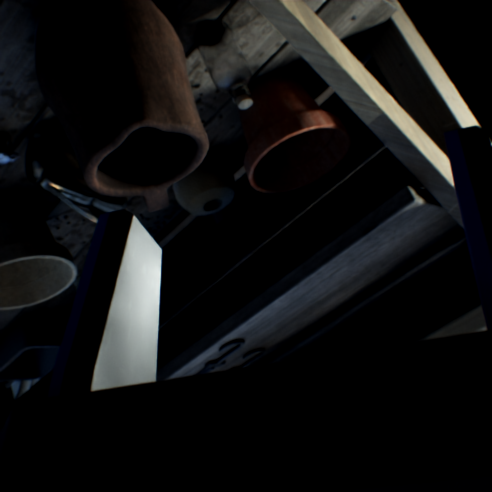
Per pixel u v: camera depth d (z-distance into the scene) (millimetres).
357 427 101
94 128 529
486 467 91
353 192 862
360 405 103
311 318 853
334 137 819
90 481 111
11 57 642
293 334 887
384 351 107
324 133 832
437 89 751
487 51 1624
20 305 859
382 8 775
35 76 674
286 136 737
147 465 109
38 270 872
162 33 570
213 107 821
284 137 738
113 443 114
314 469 99
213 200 913
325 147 838
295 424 105
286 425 105
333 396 105
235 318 785
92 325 149
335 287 781
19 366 1213
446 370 101
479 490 91
